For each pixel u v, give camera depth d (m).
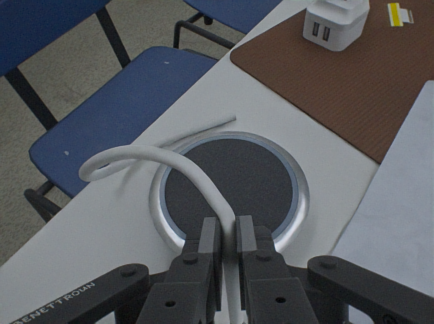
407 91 0.277
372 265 0.195
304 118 0.270
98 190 0.242
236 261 0.146
